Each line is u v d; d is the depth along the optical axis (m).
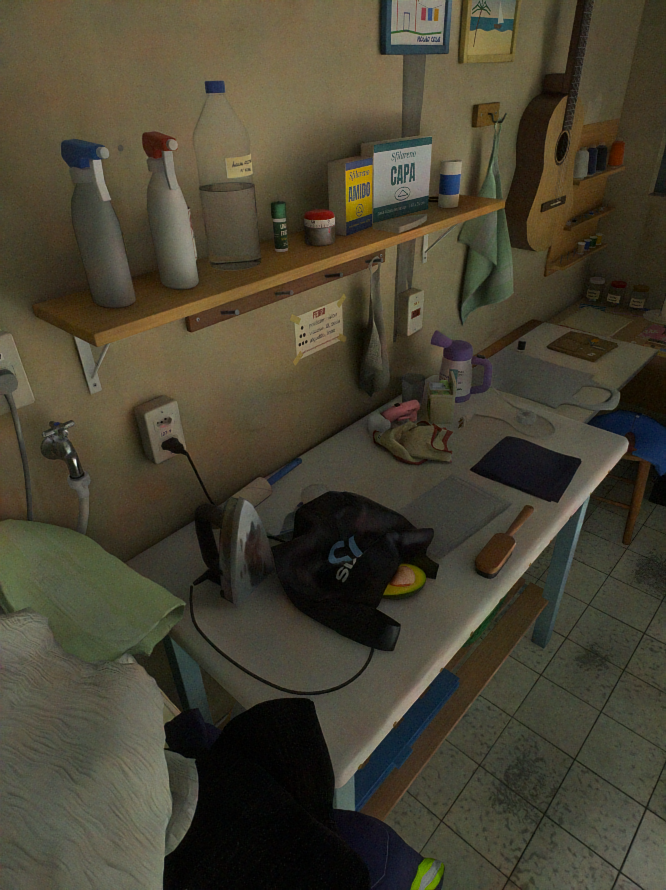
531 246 1.938
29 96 0.805
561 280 2.495
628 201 2.447
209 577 1.133
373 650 0.999
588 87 2.045
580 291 2.717
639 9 2.127
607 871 1.429
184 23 0.926
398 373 1.778
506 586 1.137
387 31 1.227
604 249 2.592
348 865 0.558
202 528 1.089
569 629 2.044
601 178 2.380
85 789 0.469
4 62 0.770
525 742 1.708
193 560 1.204
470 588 1.117
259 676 0.968
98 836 0.451
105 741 0.513
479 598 1.096
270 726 0.669
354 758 0.855
